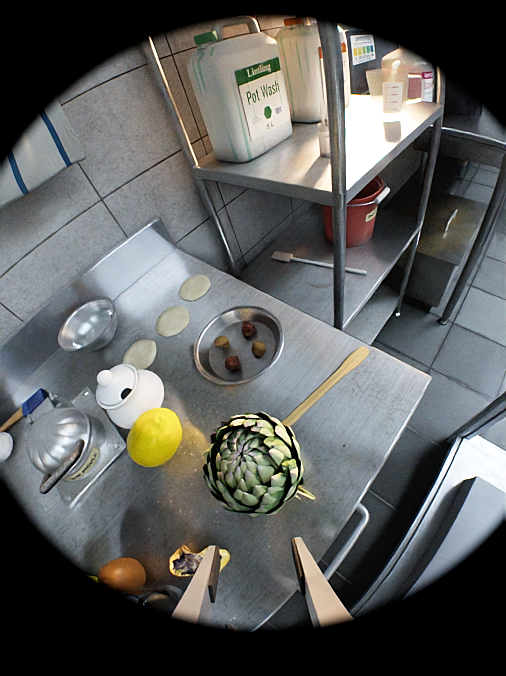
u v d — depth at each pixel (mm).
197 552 308
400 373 394
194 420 418
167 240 686
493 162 1114
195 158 633
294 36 511
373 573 786
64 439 351
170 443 344
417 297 1316
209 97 492
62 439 349
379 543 840
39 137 350
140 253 646
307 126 655
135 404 388
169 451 347
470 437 826
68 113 418
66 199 493
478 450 817
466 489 711
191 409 431
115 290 638
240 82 462
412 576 630
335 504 313
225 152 585
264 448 254
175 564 295
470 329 1237
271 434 262
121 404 369
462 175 1476
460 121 767
